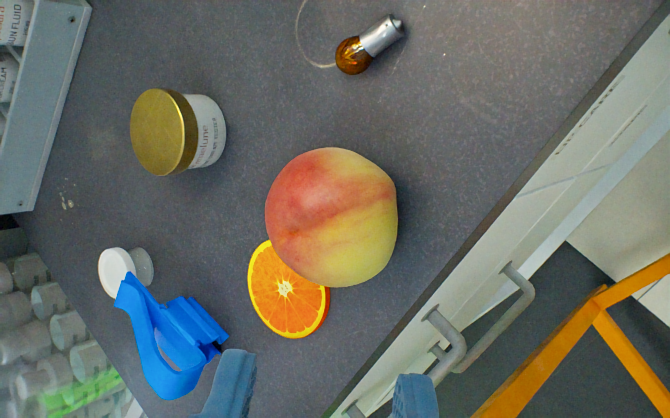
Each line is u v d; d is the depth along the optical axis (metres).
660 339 1.116
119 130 0.529
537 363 0.791
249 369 0.181
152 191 0.512
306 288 0.410
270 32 0.404
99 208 0.568
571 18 0.286
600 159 0.503
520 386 0.730
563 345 0.871
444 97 0.333
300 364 0.432
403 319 0.378
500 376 1.328
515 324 1.289
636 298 1.131
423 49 0.336
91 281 0.596
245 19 0.417
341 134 0.380
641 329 1.134
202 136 0.424
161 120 0.419
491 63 0.313
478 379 1.363
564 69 0.291
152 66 0.488
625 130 0.483
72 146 0.581
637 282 1.002
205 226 0.476
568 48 0.289
